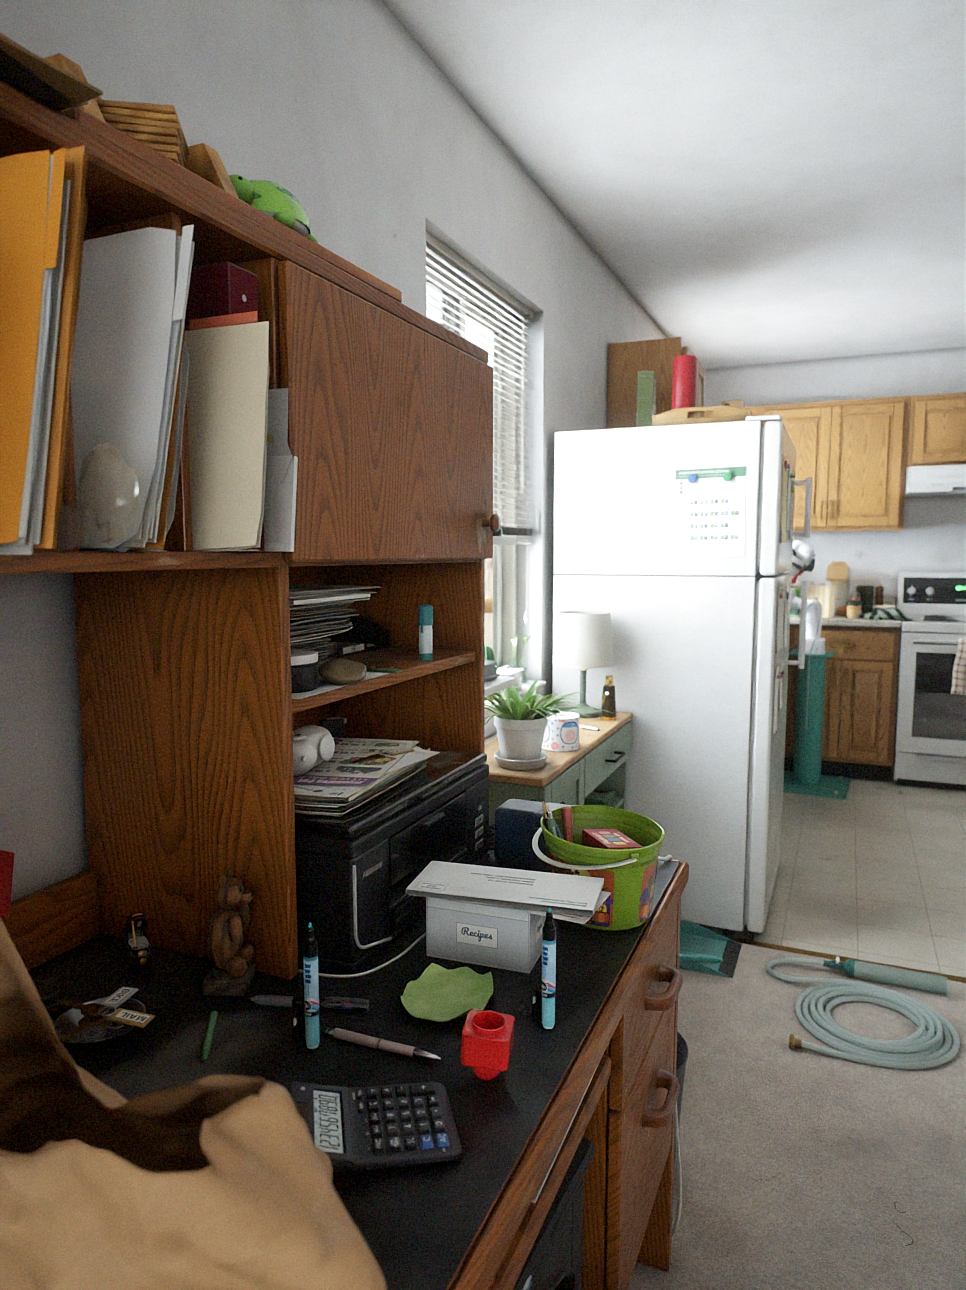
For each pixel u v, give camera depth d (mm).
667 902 1281
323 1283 420
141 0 1210
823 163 2550
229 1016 962
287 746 1014
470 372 1404
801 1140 1845
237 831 1051
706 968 2575
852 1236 1586
